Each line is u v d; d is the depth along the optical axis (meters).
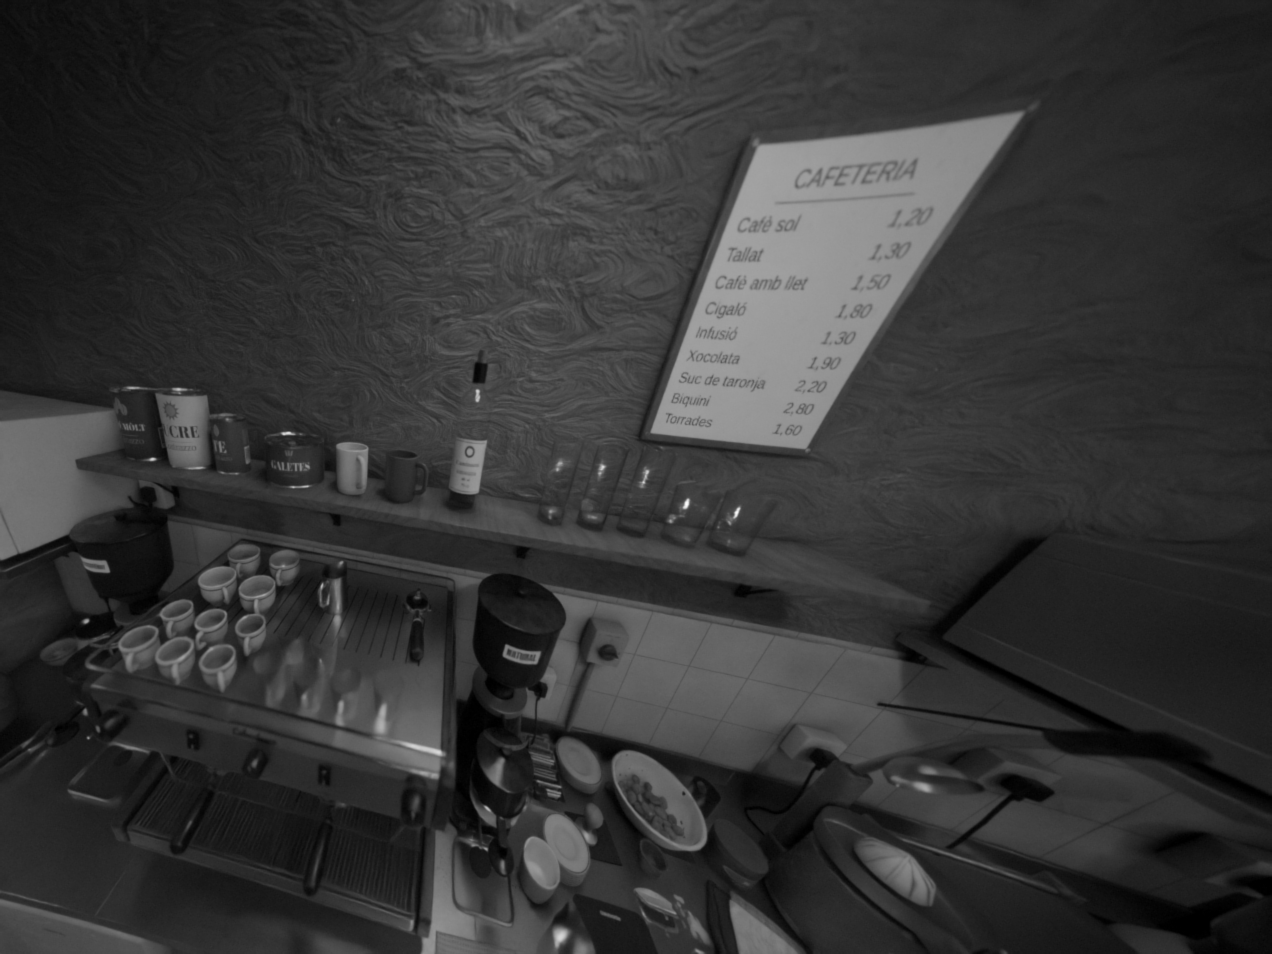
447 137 0.640
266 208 0.732
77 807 0.855
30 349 0.959
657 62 0.567
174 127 0.713
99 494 0.924
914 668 0.834
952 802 0.942
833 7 0.531
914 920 0.660
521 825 0.902
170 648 0.634
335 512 0.733
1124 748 0.537
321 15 0.616
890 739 0.909
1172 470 0.661
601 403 0.751
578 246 0.662
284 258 0.760
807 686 0.896
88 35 0.691
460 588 0.977
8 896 0.735
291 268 0.765
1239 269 0.579
